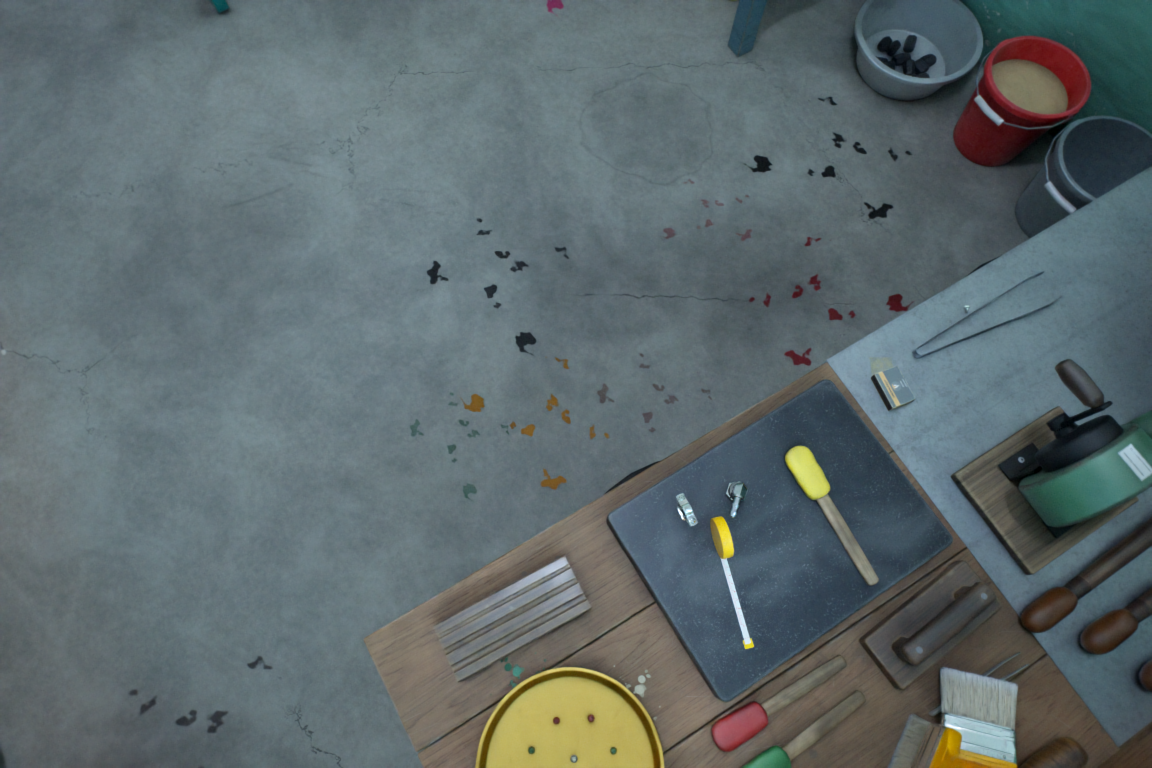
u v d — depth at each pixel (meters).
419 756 0.847
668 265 1.672
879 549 0.890
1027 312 1.031
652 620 0.896
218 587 1.437
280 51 1.873
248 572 1.447
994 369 1.003
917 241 1.693
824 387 0.958
